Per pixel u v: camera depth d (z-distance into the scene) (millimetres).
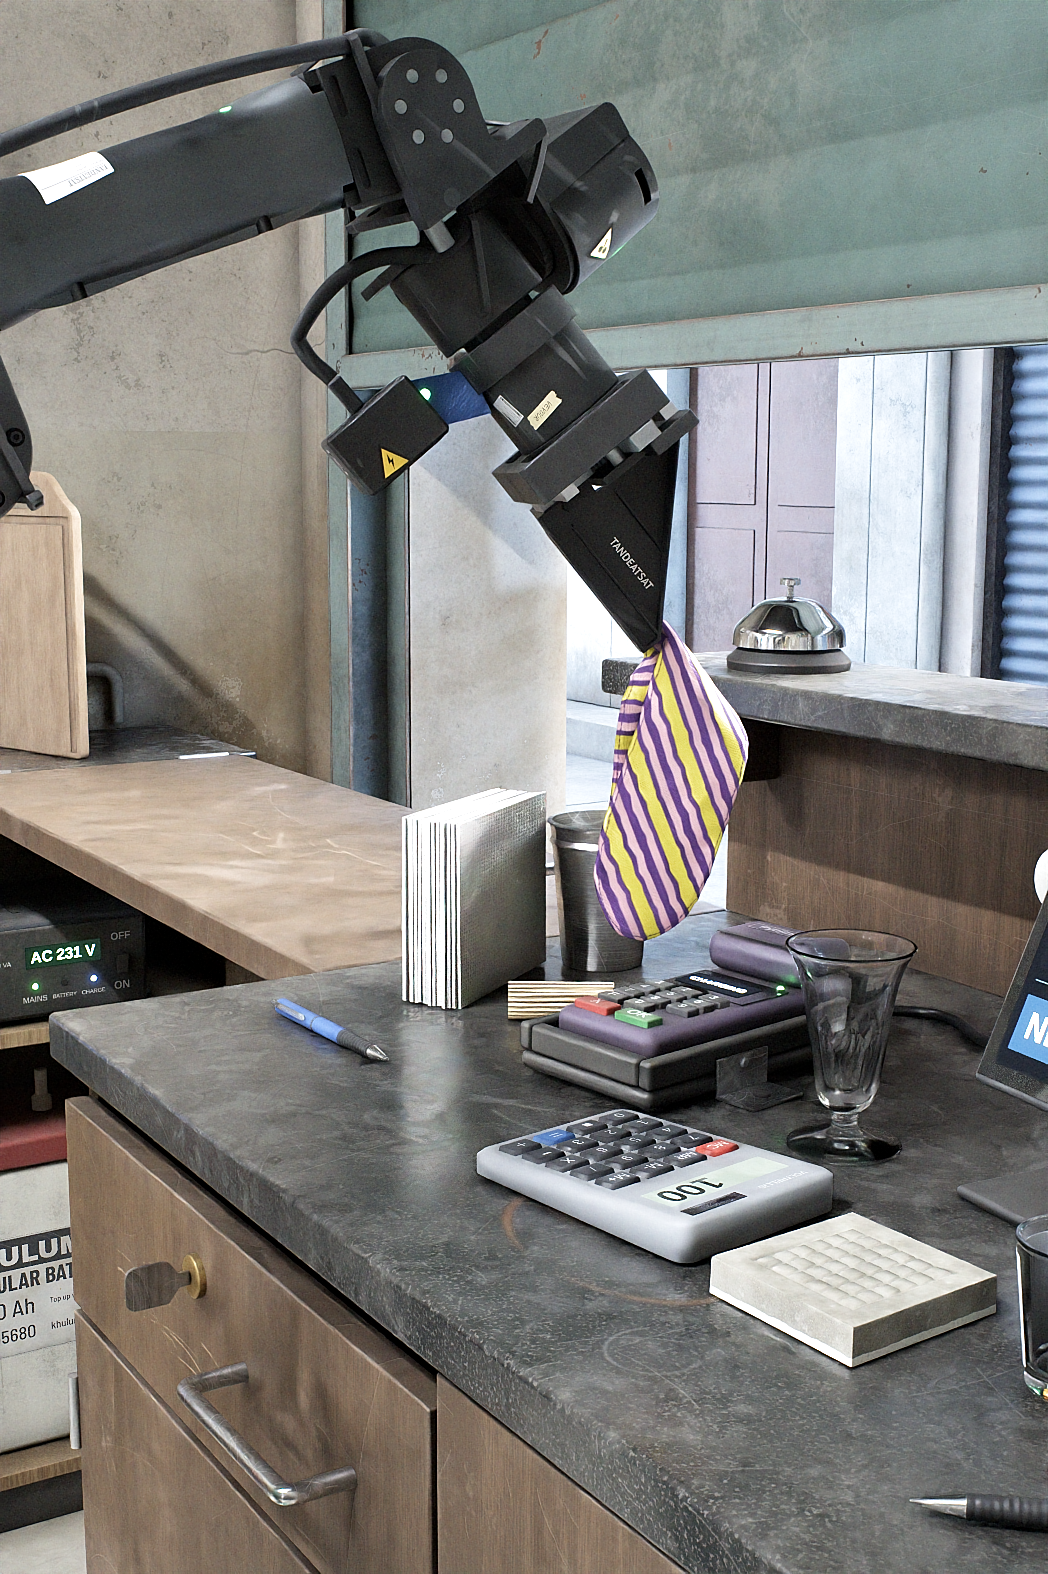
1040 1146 948
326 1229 850
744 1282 759
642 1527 649
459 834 1167
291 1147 944
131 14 2326
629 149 854
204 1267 997
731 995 1071
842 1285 747
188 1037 1126
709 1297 775
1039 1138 959
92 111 695
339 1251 840
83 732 2181
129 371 2393
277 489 2525
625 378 846
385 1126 975
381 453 826
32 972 2168
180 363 2427
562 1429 689
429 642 2339
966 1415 677
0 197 708
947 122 1404
